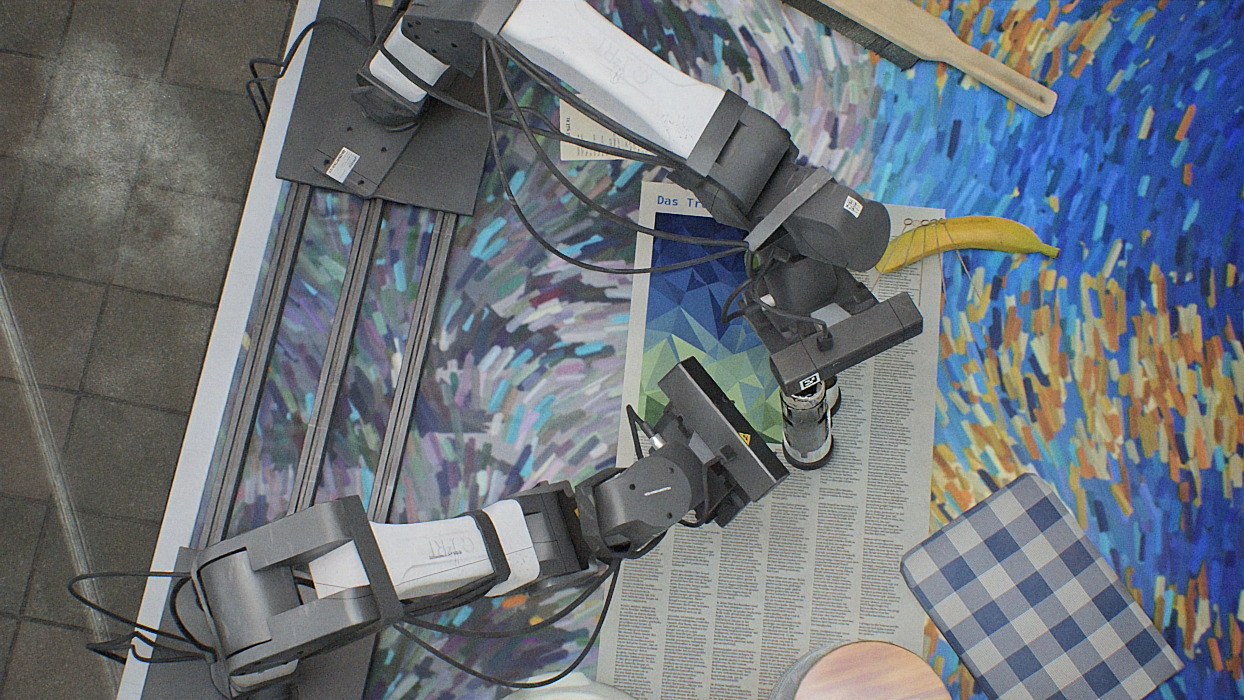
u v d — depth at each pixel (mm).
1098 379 1876
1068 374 1877
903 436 1860
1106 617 1805
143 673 1798
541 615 1813
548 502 1553
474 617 1812
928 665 1627
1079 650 1797
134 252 2662
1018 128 1941
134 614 2537
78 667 2519
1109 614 1806
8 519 2567
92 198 2681
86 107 2715
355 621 1358
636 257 1902
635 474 1514
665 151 1482
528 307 1888
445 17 1480
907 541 1834
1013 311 1893
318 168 1884
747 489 1548
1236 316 1894
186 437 1855
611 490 1504
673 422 1610
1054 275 1902
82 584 2547
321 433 1834
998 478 1851
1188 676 1805
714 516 1661
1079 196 1923
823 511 1840
